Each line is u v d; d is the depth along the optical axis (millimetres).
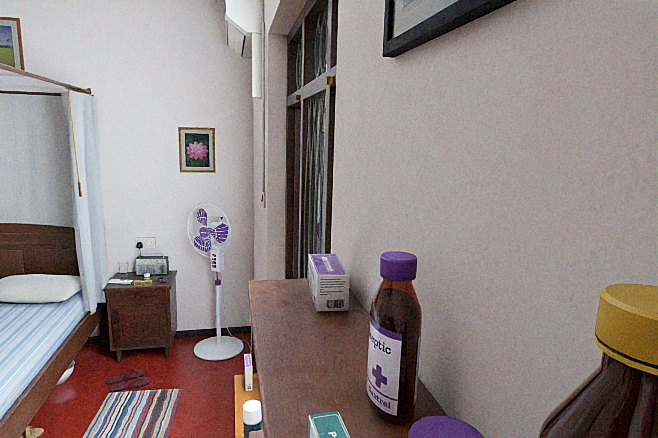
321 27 1551
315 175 1580
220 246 3412
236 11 2311
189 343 3683
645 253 200
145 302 3267
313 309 606
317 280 591
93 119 3210
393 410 362
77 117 2888
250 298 642
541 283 268
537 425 273
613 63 216
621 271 212
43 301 2916
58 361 2567
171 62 3364
